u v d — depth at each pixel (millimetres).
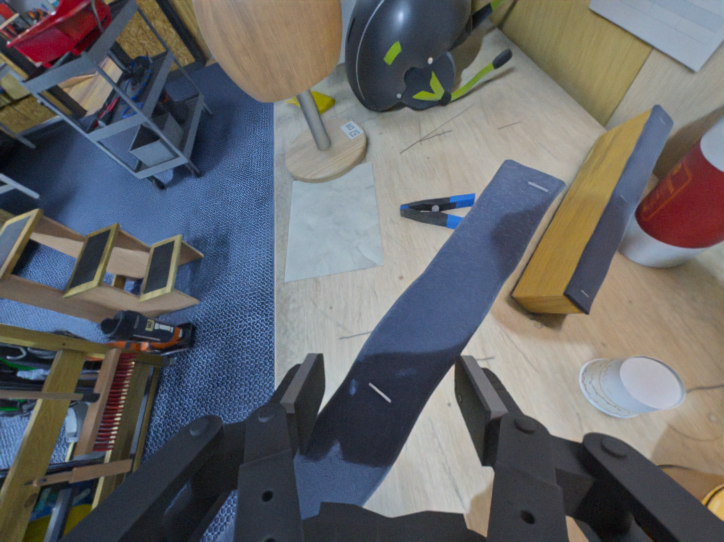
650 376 227
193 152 2530
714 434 238
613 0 364
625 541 63
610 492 63
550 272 288
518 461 64
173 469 66
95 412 1036
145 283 1523
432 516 55
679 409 251
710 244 259
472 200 399
